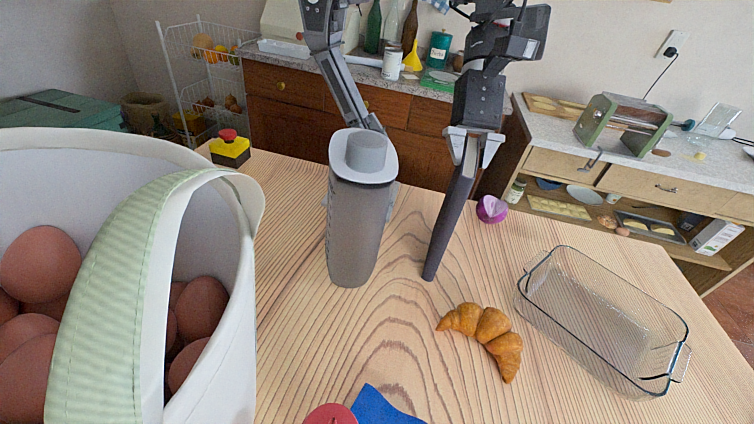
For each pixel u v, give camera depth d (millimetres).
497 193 1544
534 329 534
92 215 338
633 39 1397
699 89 1455
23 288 293
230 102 1857
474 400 432
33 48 1533
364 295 540
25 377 242
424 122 1350
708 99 1470
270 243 601
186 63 1946
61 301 338
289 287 531
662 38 1373
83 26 1720
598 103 1146
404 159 1482
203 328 330
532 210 1587
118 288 101
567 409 440
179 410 136
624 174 1257
